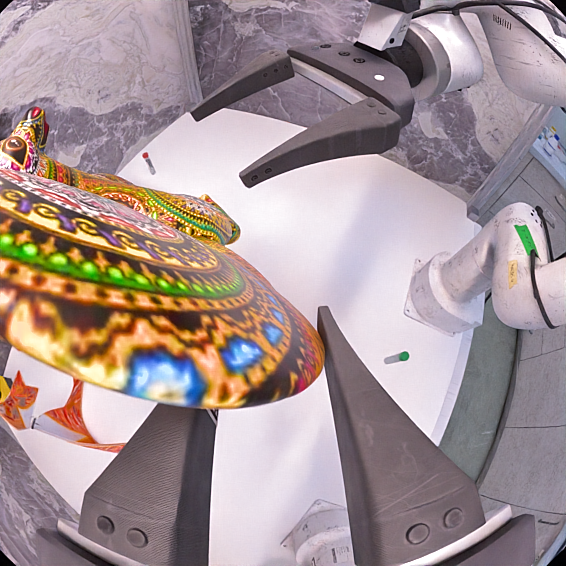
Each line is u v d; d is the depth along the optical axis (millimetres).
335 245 481
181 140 601
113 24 232
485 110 315
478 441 917
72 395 324
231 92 146
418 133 474
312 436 353
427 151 502
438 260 392
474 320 352
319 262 467
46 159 85
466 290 321
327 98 512
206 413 59
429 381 385
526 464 515
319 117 576
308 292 444
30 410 207
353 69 114
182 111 646
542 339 850
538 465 431
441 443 939
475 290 308
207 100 142
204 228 159
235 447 343
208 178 541
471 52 96
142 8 251
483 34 165
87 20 165
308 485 319
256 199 518
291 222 498
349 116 107
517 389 900
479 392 1032
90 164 453
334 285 450
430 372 392
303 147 112
